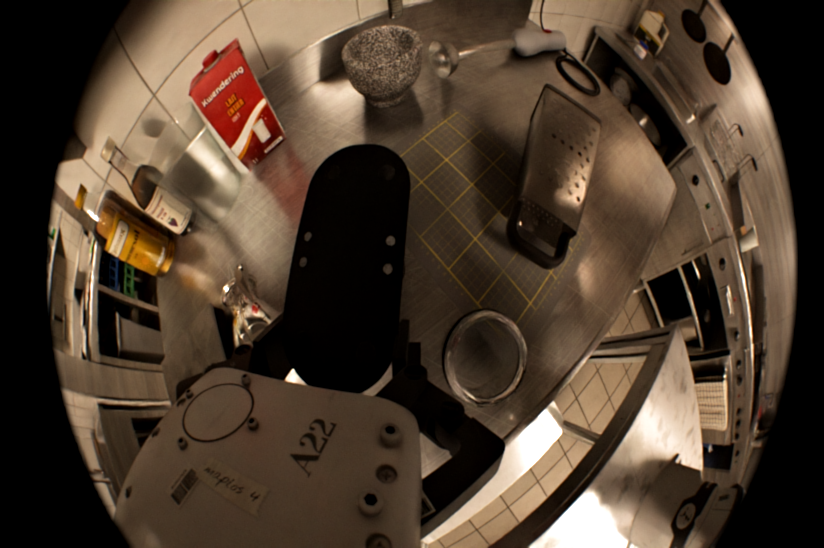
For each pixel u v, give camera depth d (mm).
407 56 270
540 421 816
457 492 57
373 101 348
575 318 277
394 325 129
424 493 57
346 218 145
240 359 93
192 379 78
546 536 175
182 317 272
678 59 463
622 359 373
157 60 104
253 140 297
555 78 399
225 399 58
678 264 755
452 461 68
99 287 357
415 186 316
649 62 562
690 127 455
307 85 377
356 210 147
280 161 337
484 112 358
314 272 137
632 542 131
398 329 129
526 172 256
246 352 100
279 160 338
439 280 286
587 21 573
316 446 52
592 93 389
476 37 428
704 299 711
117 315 513
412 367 106
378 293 134
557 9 490
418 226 302
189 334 226
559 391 255
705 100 414
